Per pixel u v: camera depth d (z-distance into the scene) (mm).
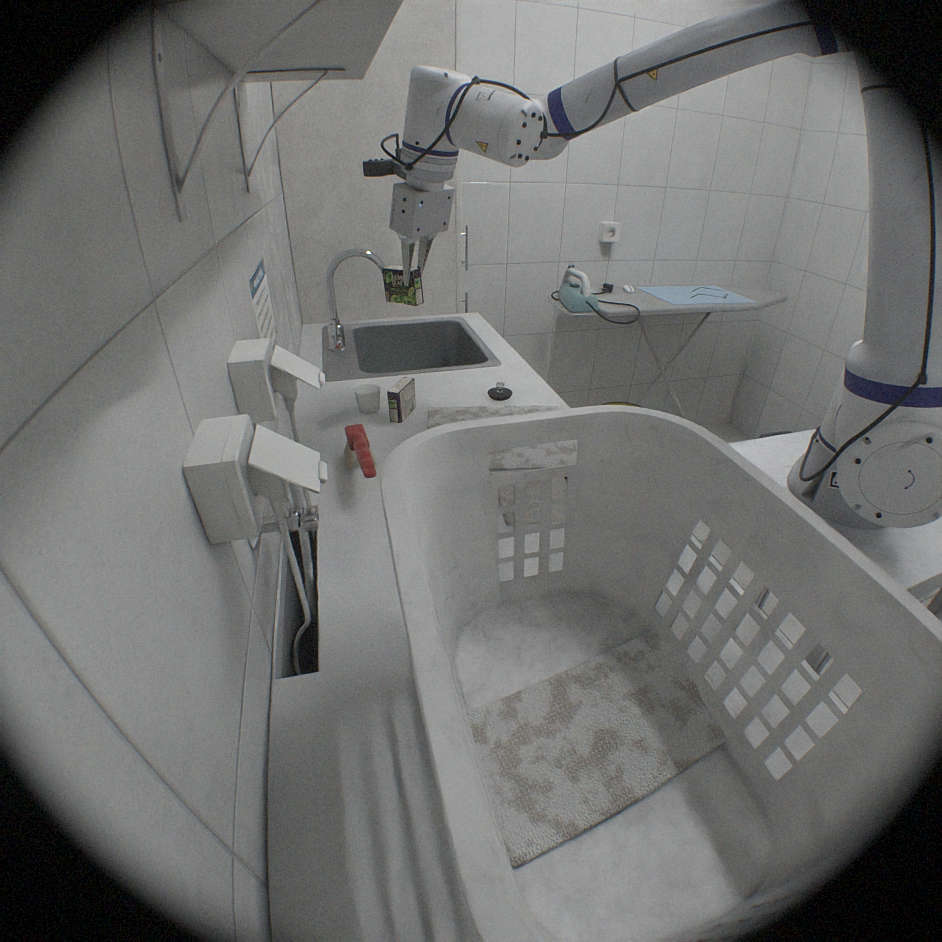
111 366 263
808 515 398
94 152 247
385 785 439
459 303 1746
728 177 2142
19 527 167
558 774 436
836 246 2080
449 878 372
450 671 341
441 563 540
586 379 2533
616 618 608
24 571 166
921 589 689
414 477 485
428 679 272
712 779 435
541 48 1690
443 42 1306
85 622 202
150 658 260
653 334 2495
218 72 590
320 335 1535
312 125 1340
